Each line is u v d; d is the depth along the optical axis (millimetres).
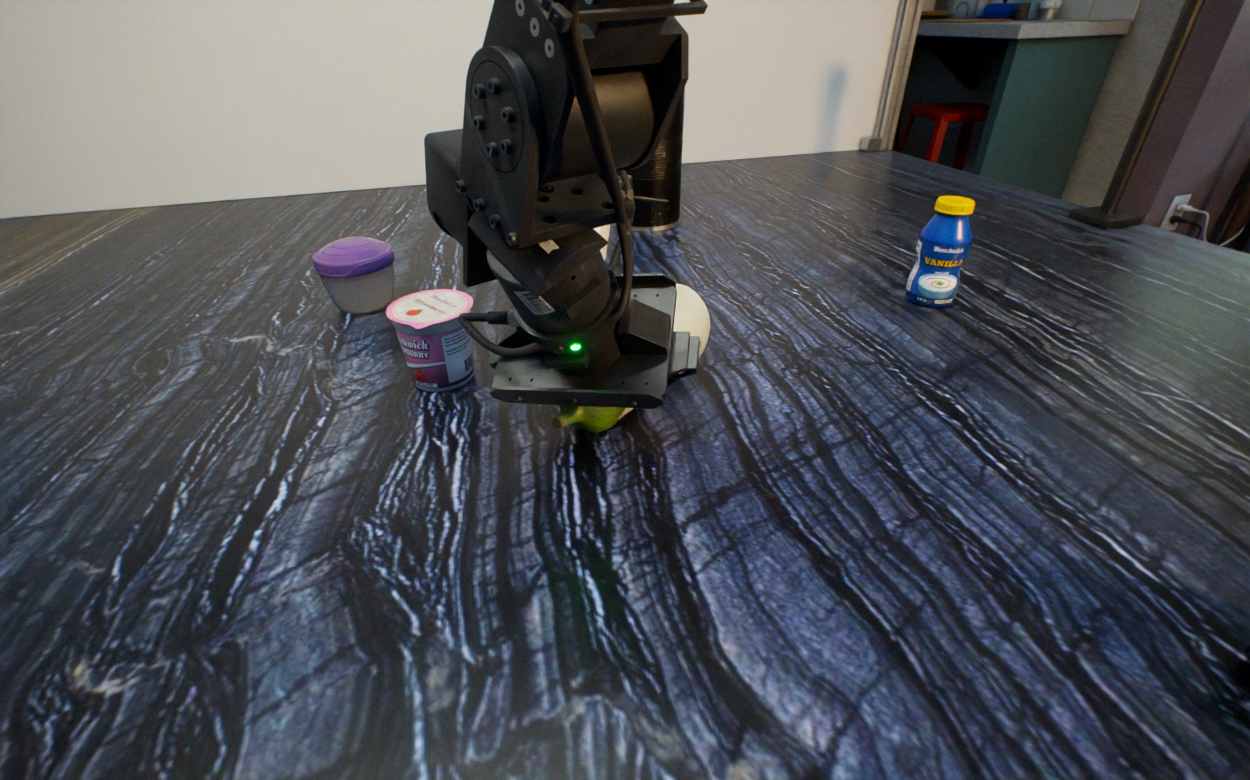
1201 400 463
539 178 248
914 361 523
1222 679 274
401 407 481
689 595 320
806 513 370
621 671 284
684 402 477
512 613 313
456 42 1014
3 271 771
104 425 469
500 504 383
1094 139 2001
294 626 309
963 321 587
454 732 262
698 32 1098
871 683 276
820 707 267
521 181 247
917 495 381
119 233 900
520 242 266
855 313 608
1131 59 1859
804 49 1159
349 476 410
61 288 717
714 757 250
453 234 347
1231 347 531
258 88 980
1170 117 1784
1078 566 330
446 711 270
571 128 237
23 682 286
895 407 464
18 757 257
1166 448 415
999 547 343
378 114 1041
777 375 509
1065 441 424
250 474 414
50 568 346
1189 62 1719
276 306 657
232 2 917
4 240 884
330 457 428
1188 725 257
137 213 993
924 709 265
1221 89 1711
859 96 1233
